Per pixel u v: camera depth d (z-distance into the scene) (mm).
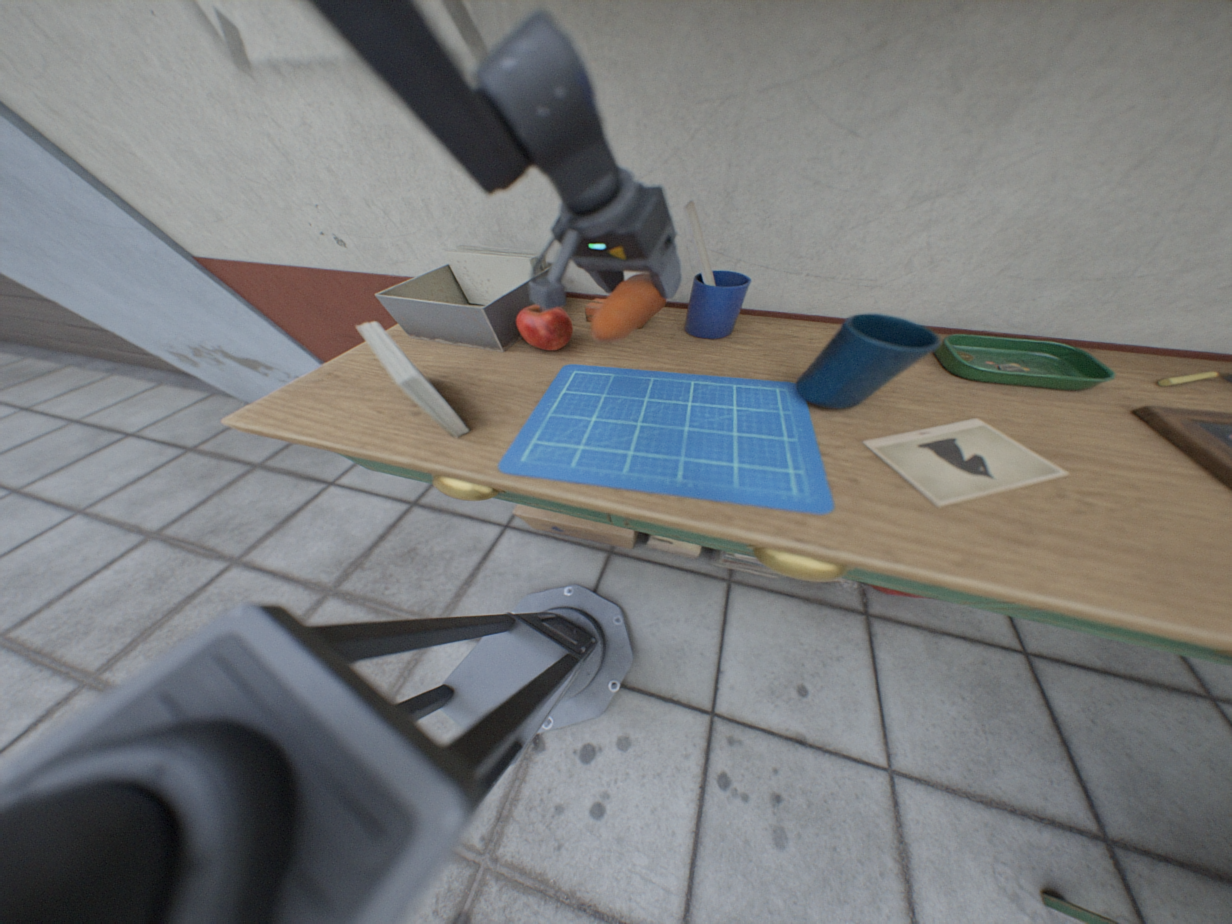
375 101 378
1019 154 295
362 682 159
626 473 281
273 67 373
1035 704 766
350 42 116
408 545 1063
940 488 268
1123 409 338
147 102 442
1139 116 262
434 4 300
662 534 396
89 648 864
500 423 331
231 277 739
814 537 240
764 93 300
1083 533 240
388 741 136
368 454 307
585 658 581
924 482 272
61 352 1965
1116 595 209
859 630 878
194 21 353
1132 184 295
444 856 115
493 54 163
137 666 835
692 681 803
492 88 167
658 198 244
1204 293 351
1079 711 757
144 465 1319
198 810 108
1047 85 260
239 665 155
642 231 247
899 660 830
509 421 333
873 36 259
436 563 1020
